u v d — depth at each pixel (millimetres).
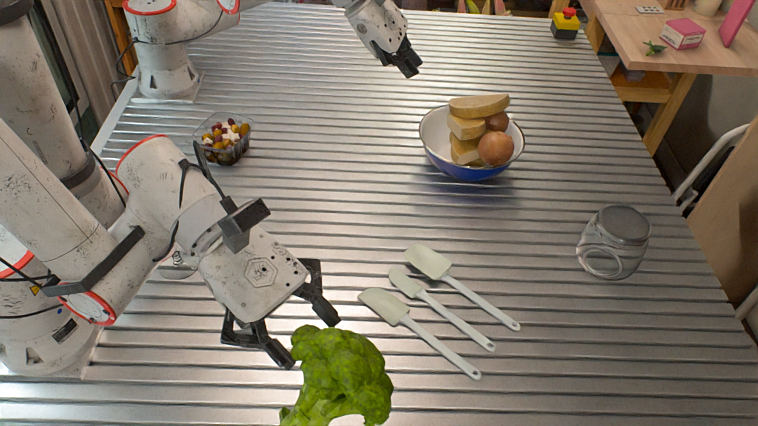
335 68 1531
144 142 658
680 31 1609
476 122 1183
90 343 876
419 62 1082
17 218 589
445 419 848
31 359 830
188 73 1357
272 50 1573
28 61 663
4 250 736
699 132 2367
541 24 1797
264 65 1522
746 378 935
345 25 1715
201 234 643
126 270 675
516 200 1203
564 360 934
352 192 1199
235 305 628
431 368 907
